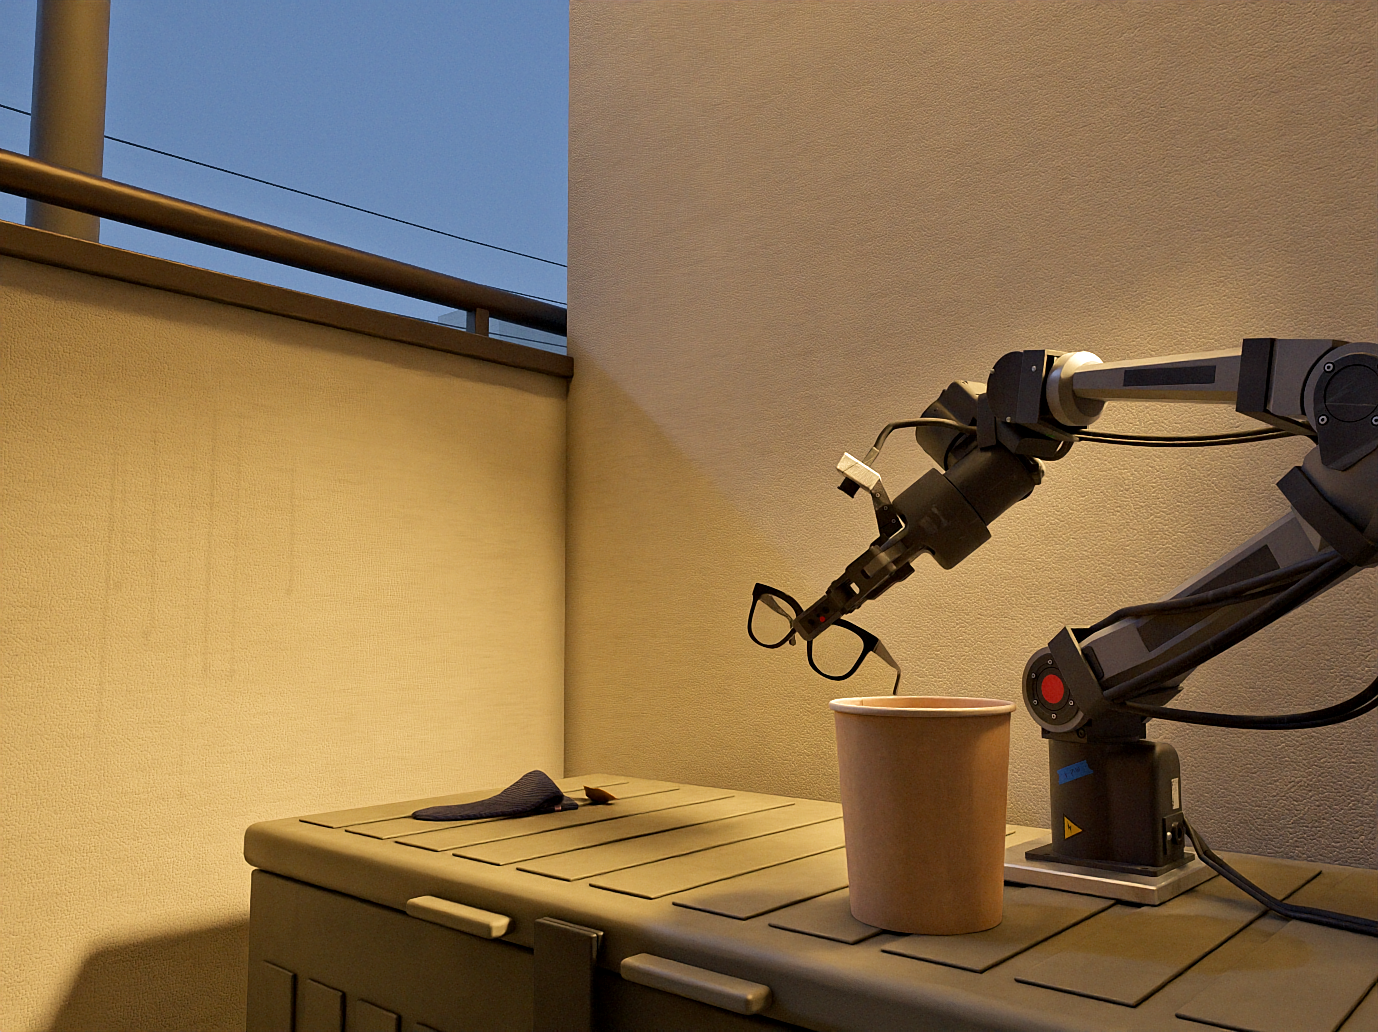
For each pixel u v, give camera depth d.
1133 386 0.771
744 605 1.372
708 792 1.207
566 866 0.839
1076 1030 0.515
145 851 1.138
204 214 1.286
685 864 0.844
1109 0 1.112
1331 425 0.628
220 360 1.231
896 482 1.239
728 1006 0.618
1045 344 1.133
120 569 1.137
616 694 1.510
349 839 0.961
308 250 1.384
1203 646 0.687
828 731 1.277
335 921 0.942
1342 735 0.934
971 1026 0.546
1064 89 1.138
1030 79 1.164
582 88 1.642
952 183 1.217
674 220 1.497
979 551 1.166
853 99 1.313
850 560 1.273
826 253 1.325
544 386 1.589
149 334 1.175
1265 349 0.667
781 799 1.173
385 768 1.355
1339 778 0.933
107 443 1.136
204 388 1.215
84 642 1.107
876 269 1.276
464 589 1.461
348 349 1.353
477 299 1.580
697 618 1.422
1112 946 0.626
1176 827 0.764
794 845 0.916
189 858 1.171
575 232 1.631
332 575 1.318
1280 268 0.990
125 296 1.158
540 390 1.583
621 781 1.294
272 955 1.007
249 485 1.247
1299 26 0.993
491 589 1.495
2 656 1.052
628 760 1.487
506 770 1.494
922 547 0.891
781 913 0.710
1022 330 1.151
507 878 0.811
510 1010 0.786
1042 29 1.158
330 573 1.316
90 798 1.102
